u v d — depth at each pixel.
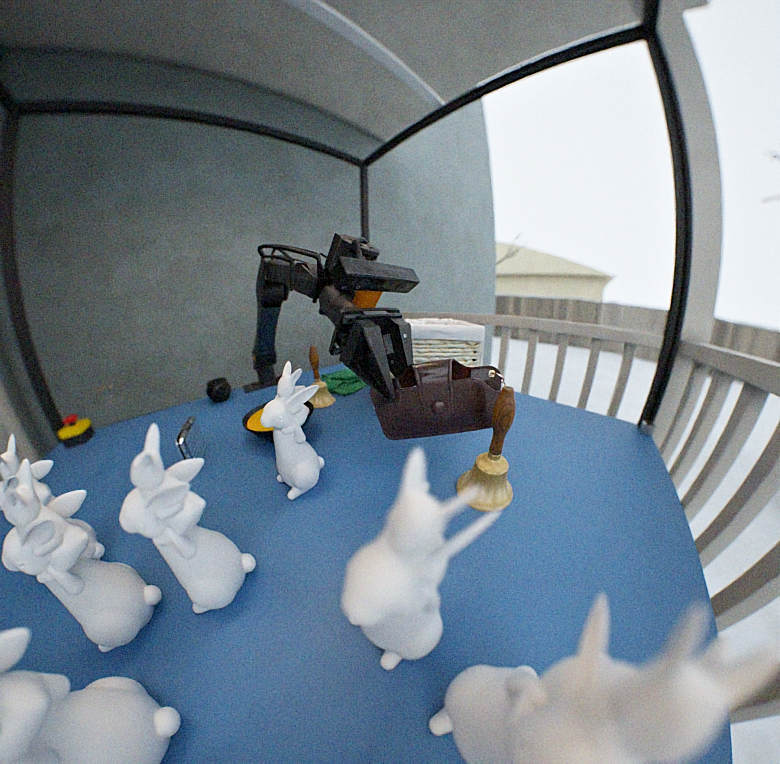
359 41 0.203
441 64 0.507
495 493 0.233
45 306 0.287
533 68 0.213
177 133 0.425
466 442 0.379
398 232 1.528
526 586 0.135
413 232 1.638
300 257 1.083
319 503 0.253
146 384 0.672
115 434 0.339
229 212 0.748
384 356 0.253
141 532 0.077
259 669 0.073
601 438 0.332
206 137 0.518
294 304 1.138
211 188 0.645
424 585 0.079
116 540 0.126
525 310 6.660
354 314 0.256
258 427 0.355
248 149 0.673
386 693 0.069
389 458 0.347
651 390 0.315
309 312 1.216
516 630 0.101
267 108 0.622
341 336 0.263
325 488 0.280
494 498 0.232
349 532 0.213
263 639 0.096
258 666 0.075
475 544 0.190
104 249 0.415
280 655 0.087
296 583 0.150
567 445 0.332
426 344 0.443
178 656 0.060
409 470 0.083
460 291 2.353
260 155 0.726
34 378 0.189
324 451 0.365
